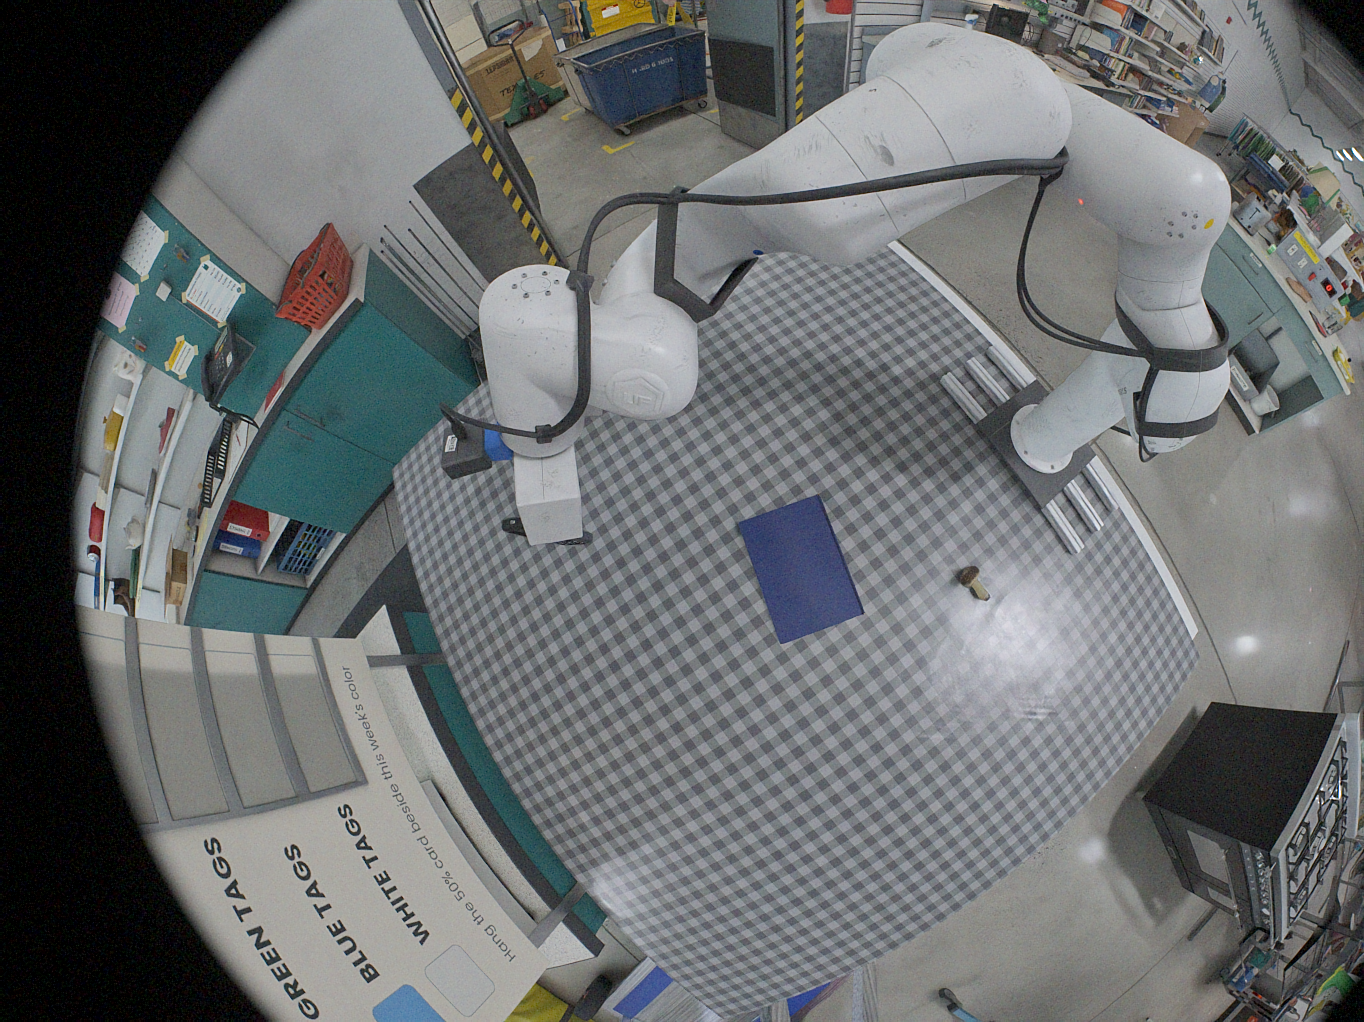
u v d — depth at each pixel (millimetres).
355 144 471
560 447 289
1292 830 395
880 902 478
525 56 1799
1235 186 2380
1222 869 648
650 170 2000
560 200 1965
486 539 609
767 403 660
